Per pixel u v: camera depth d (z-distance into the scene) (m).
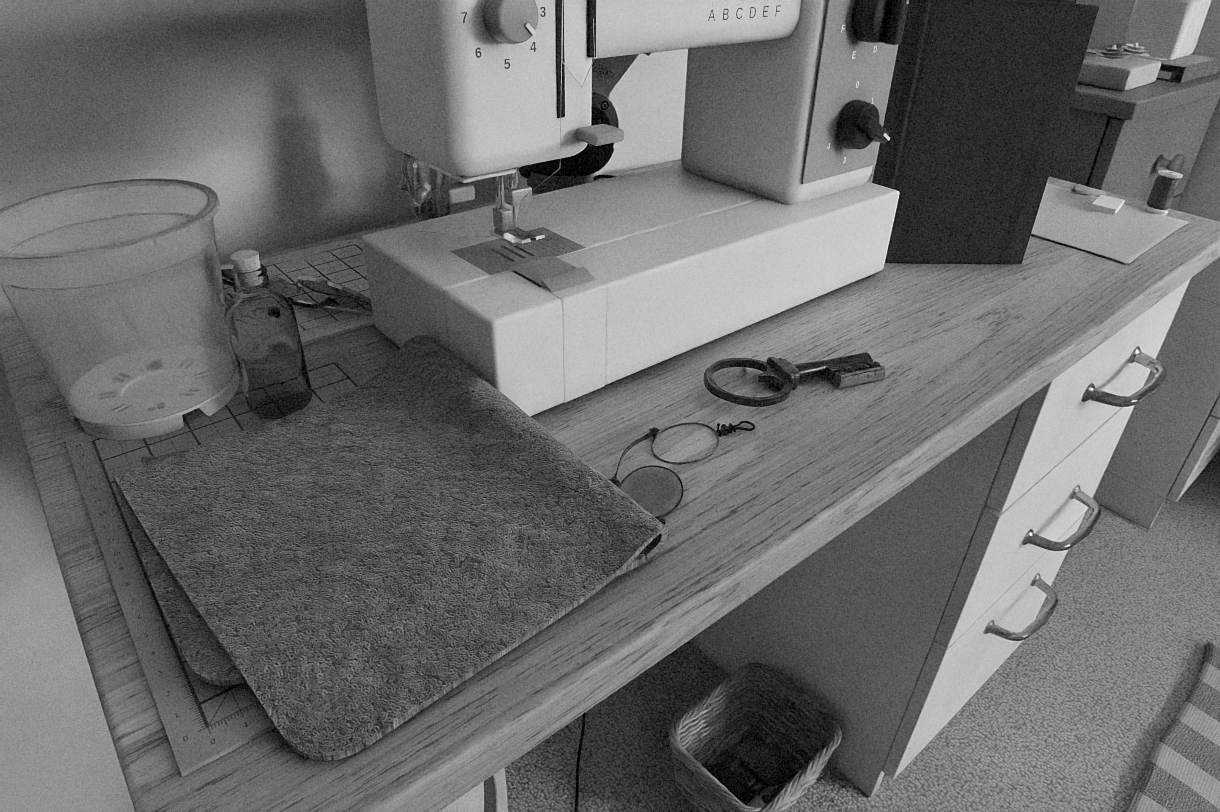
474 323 0.434
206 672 0.300
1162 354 1.392
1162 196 0.834
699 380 0.521
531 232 0.533
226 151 0.659
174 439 0.450
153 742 0.288
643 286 0.483
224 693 0.305
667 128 0.977
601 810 1.027
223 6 0.608
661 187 0.625
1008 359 0.554
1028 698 1.181
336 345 0.555
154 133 0.617
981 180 0.662
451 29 0.371
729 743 1.109
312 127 0.697
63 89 0.563
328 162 0.721
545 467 0.396
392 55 0.413
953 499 0.779
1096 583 1.391
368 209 0.767
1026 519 0.826
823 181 0.599
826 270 0.611
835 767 1.084
